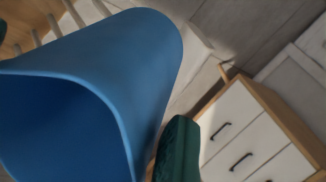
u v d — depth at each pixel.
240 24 1.538
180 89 0.401
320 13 1.736
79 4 1.117
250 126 1.421
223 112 1.552
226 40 1.584
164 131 0.119
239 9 1.459
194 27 0.402
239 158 1.426
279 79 1.829
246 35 1.619
